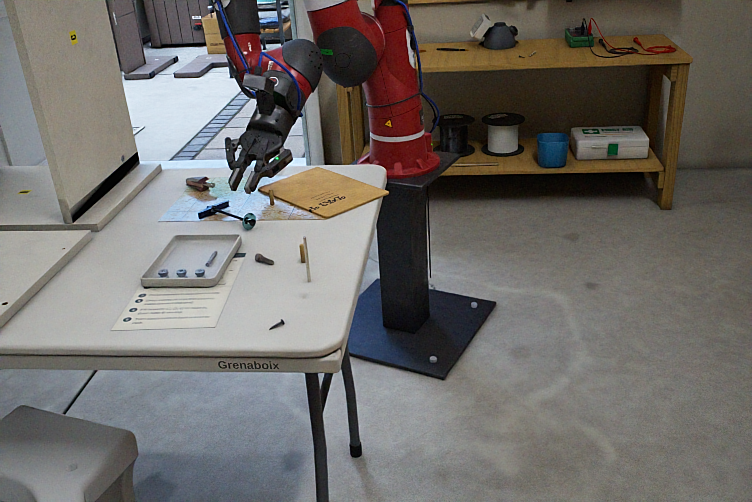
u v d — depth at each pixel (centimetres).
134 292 106.6
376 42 159.3
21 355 96.8
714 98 290.0
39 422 113.1
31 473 103.1
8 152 262.8
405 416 174.0
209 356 93.3
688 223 257.5
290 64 138.3
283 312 99.2
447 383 184.3
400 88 174.6
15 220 129.4
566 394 177.7
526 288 224.0
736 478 150.5
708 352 189.5
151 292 106.2
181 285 106.6
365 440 167.3
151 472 162.1
